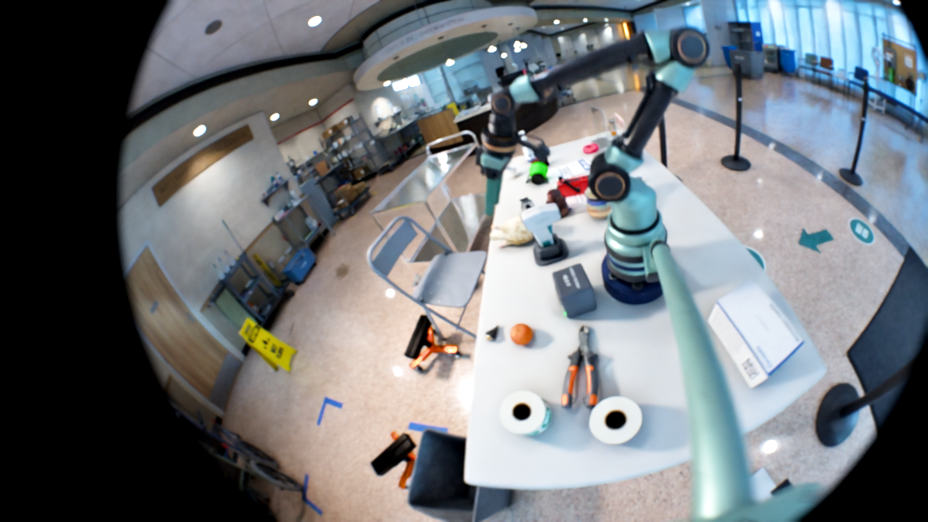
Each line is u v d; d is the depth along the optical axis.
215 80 0.981
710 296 0.441
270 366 1.096
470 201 2.343
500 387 0.424
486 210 0.514
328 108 5.249
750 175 1.703
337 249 3.001
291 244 2.697
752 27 4.588
